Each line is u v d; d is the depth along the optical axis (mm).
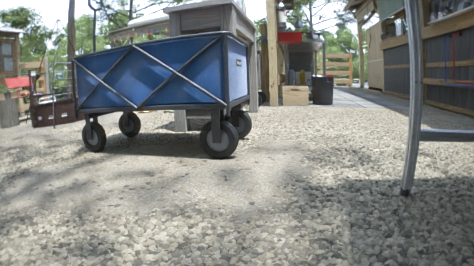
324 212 671
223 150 1160
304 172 965
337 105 3062
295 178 916
